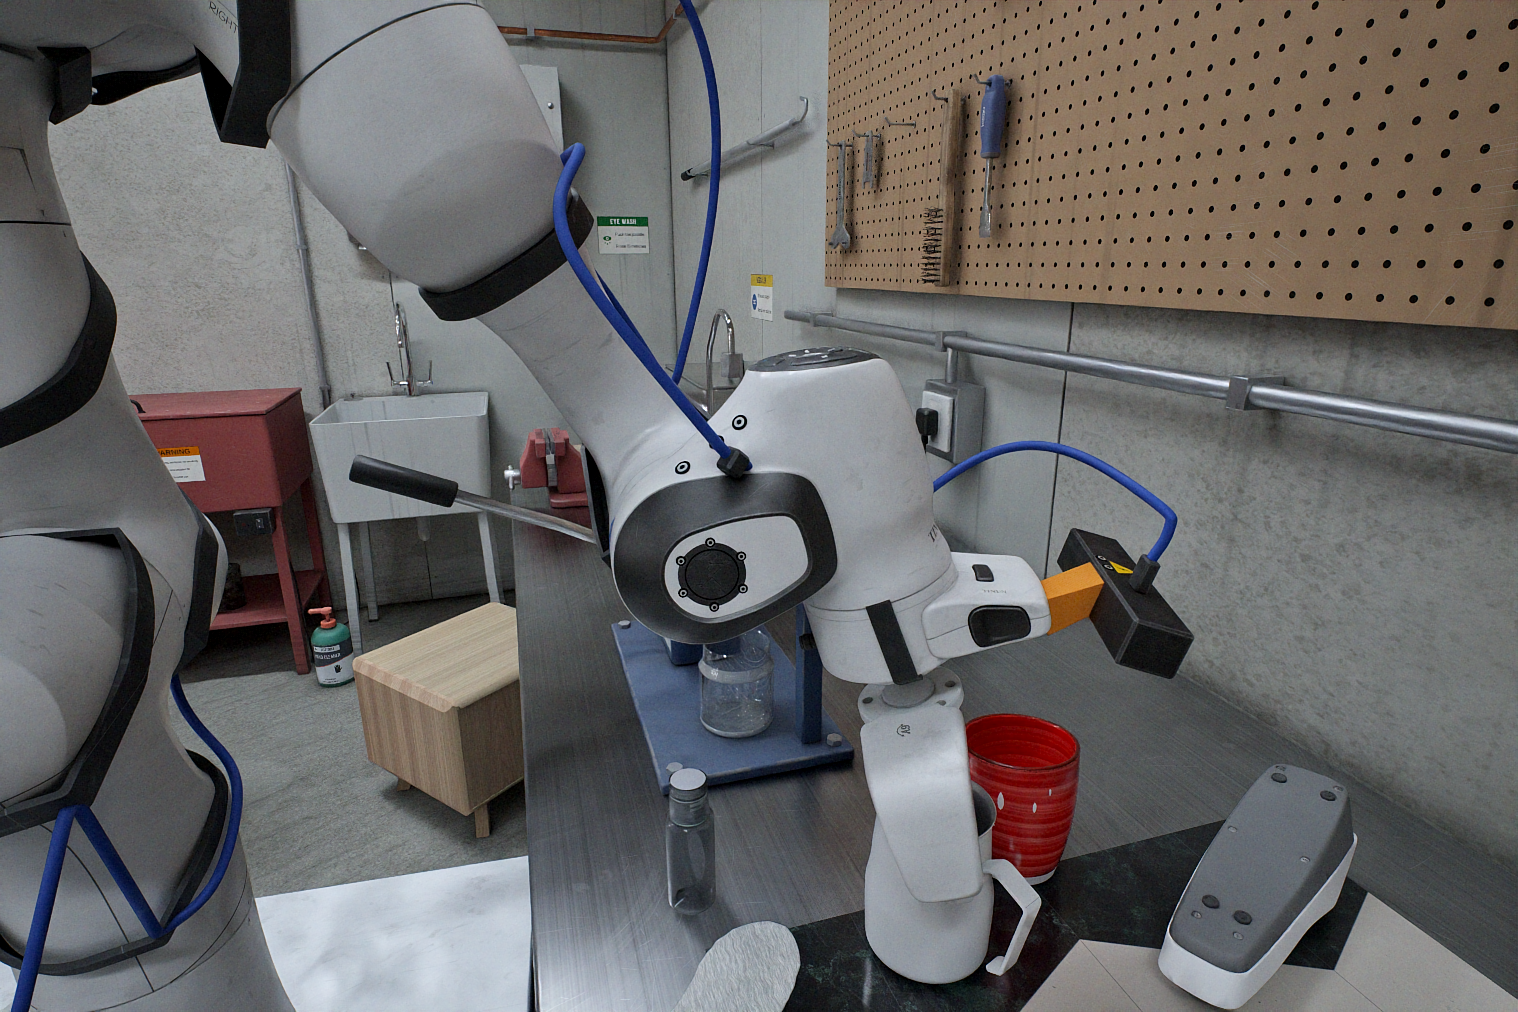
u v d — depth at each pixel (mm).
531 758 747
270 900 679
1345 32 640
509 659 2002
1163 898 573
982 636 428
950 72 1183
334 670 2664
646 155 3148
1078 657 930
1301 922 495
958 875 401
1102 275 922
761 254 2187
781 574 391
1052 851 570
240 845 483
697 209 2830
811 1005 492
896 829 401
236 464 2520
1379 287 632
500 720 1920
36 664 326
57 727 328
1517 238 544
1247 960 460
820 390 389
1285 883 501
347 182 327
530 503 1548
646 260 3255
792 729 769
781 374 394
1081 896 575
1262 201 722
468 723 1842
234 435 2497
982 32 1099
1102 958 524
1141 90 843
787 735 759
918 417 1256
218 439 2487
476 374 3184
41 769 327
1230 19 736
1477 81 558
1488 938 541
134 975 423
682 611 390
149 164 2704
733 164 2363
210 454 2492
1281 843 530
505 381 3223
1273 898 493
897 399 406
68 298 370
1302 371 726
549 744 769
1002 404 1174
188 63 402
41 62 346
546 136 361
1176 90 800
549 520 841
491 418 3246
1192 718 804
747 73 2163
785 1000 494
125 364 2837
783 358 410
